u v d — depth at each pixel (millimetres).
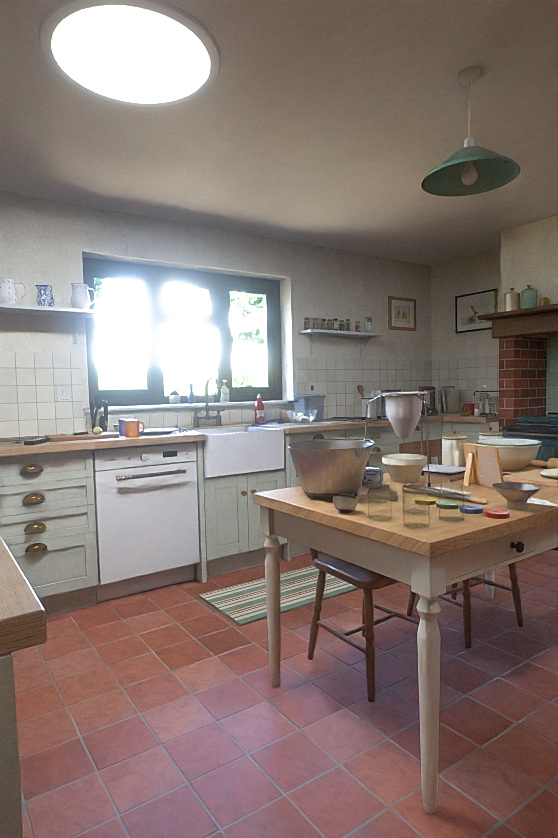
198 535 3158
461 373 4864
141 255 3479
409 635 2444
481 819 1394
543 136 2501
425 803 1419
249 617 2666
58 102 2112
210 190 3066
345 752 1663
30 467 2594
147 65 1877
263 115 2249
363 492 1973
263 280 4198
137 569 2952
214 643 2410
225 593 2993
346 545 1640
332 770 1587
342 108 2209
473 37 1781
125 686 2074
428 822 1388
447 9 1646
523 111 2269
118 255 3394
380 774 1564
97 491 2810
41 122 2262
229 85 2024
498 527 1474
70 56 1817
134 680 2114
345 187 3071
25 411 3114
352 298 4537
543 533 1681
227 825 1396
